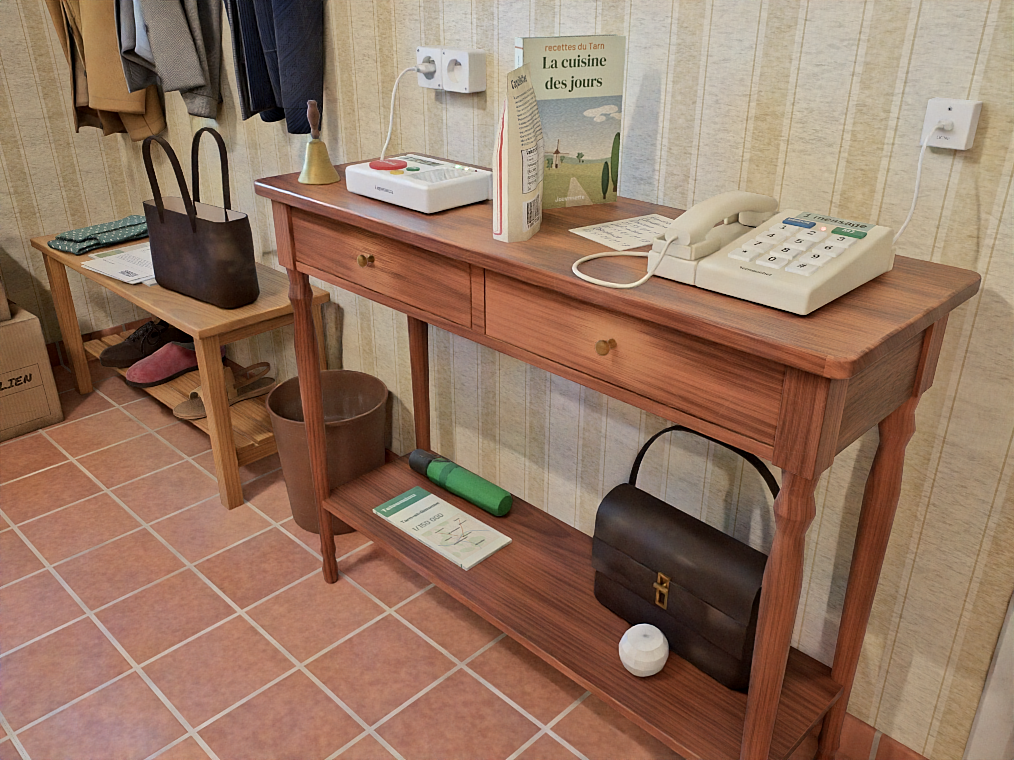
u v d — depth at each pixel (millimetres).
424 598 1692
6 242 2464
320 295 1933
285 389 1901
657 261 923
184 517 1939
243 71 1728
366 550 1829
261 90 1731
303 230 1379
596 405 1522
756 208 1008
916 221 1046
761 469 1163
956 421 1086
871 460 1183
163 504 1986
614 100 1205
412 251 1197
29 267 2527
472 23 1452
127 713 1439
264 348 2350
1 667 1534
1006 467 1061
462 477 1625
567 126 1195
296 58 1664
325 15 1721
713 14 1146
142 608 1669
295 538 1868
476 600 1384
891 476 1074
